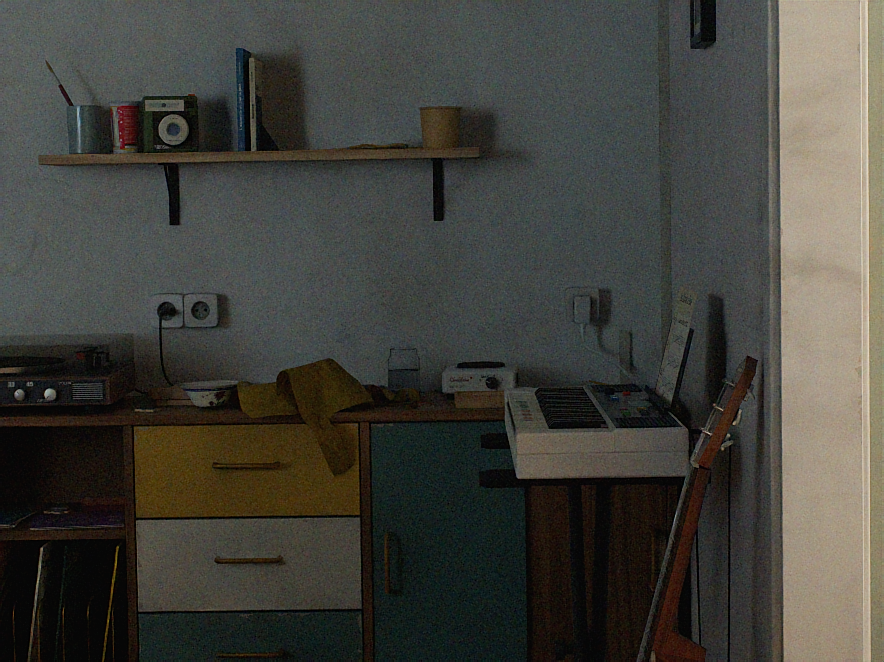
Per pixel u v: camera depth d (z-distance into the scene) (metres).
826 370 2.909
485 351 4.691
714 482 3.833
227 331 4.701
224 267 4.692
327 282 4.690
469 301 4.685
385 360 4.697
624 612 4.307
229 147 4.676
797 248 2.899
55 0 4.665
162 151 4.562
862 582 2.925
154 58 4.668
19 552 4.598
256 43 4.661
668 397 3.622
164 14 4.661
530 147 4.662
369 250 4.683
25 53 4.673
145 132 4.554
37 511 4.575
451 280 4.683
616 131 4.656
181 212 4.687
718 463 3.761
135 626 4.308
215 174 4.680
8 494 4.708
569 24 4.644
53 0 4.665
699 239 4.036
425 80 4.658
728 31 3.505
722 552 3.718
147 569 4.300
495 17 4.646
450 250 4.679
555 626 4.311
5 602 4.526
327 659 4.303
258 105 4.541
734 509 3.525
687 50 4.216
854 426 2.913
